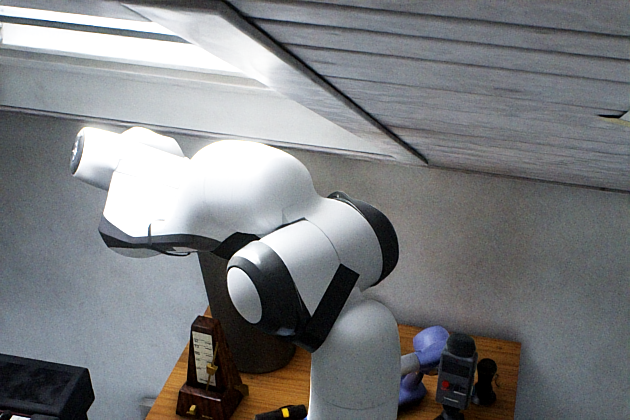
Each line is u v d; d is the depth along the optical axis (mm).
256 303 982
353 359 1006
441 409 1862
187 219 1131
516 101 637
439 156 1468
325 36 477
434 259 1969
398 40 459
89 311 2280
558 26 376
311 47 529
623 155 968
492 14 370
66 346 2379
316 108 816
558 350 2060
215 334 1708
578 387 2118
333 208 1045
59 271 2214
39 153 2000
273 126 1625
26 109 1716
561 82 524
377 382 1030
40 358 2430
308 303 994
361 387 1027
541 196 1820
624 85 506
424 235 1935
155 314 2241
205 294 2166
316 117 1597
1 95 1699
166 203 1284
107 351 2360
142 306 2233
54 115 1715
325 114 867
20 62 1576
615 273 1900
